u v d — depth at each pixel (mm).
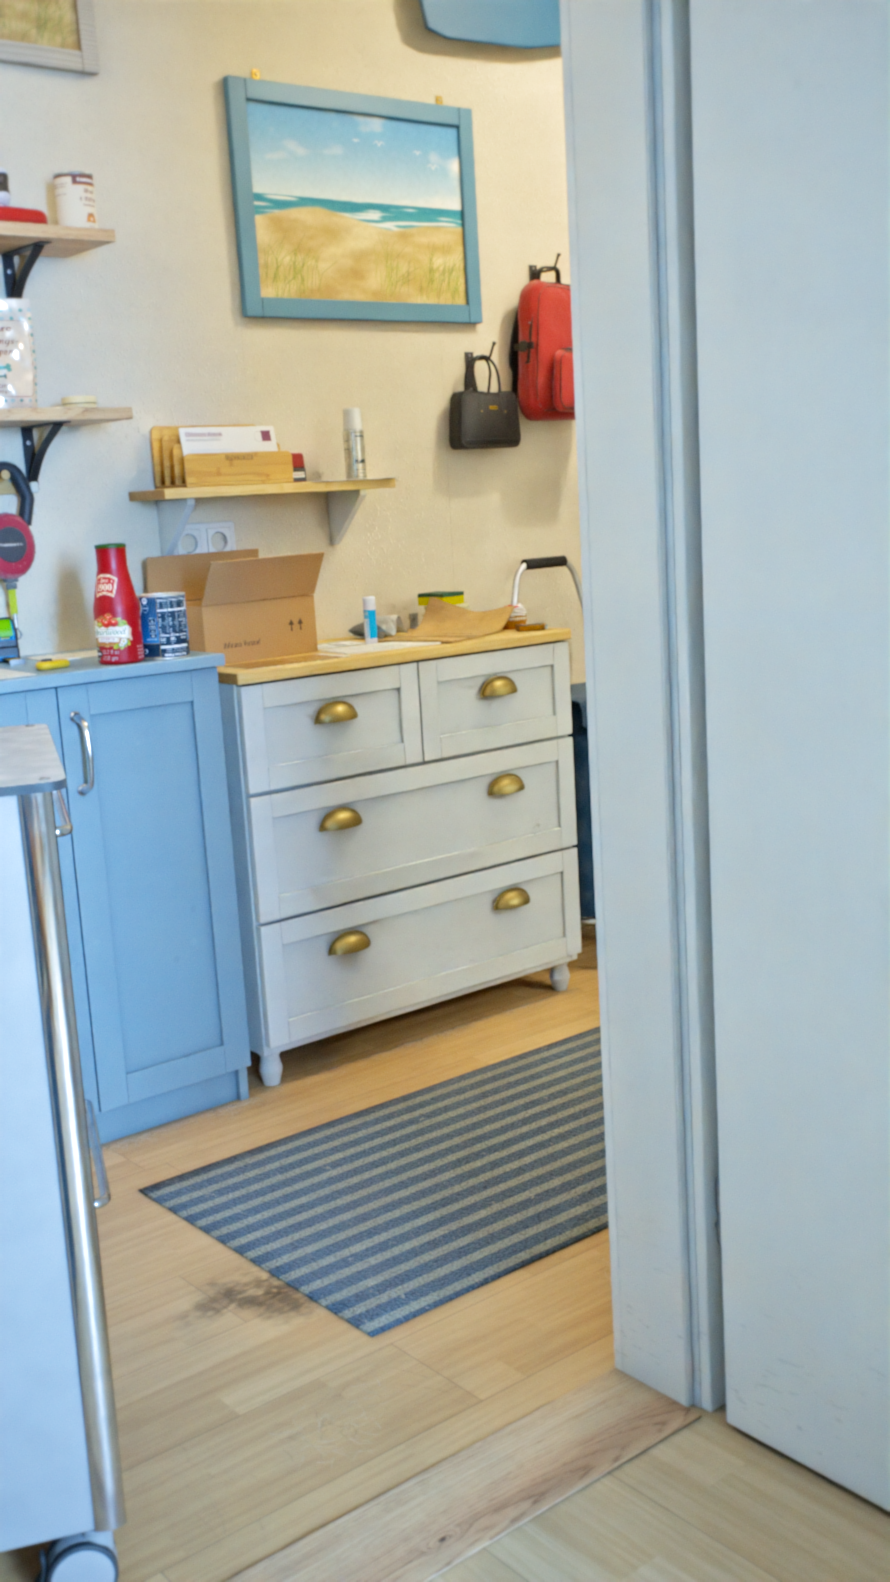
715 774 1746
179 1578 1704
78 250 2947
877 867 1598
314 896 3078
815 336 1552
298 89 3285
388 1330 2175
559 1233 2416
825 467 1568
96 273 3072
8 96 2929
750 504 1648
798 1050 1719
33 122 2963
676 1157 1894
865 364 1514
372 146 3425
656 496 1747
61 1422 1620
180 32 3130
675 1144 1892
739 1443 1880
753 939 1743
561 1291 2252
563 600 3944
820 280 1538
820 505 1580
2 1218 1568
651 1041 1894
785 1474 1818
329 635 3509
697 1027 1850
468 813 3315
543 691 3412
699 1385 1948
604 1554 1701
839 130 1496
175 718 2842
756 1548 1698
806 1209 1748
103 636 2759
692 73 1617
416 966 3272
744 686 1694
